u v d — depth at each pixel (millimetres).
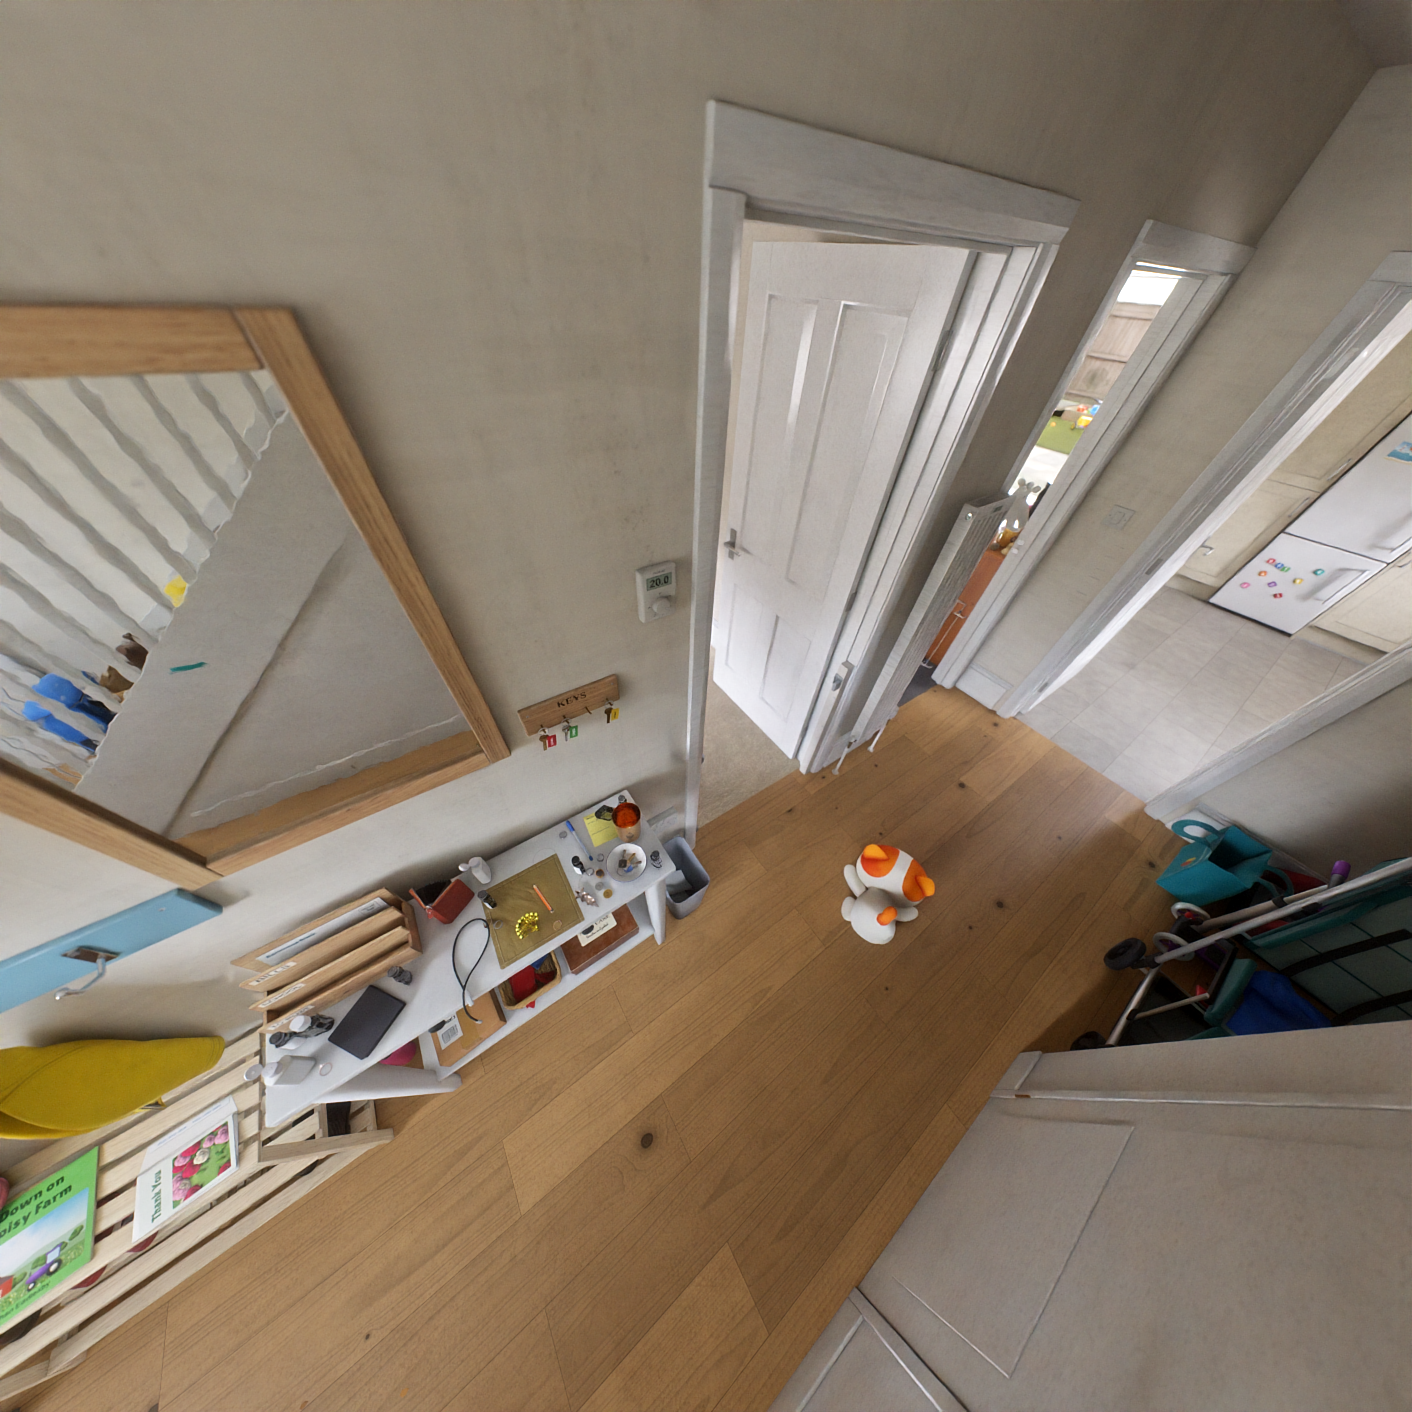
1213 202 1125
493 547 651
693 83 462
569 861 1133
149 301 364
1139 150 872
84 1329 1011
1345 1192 593
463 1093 1389
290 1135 1079
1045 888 1963
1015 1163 1098
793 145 533
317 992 900
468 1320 1097
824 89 528
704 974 1656
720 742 2461
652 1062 1467
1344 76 1099
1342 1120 667
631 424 651
